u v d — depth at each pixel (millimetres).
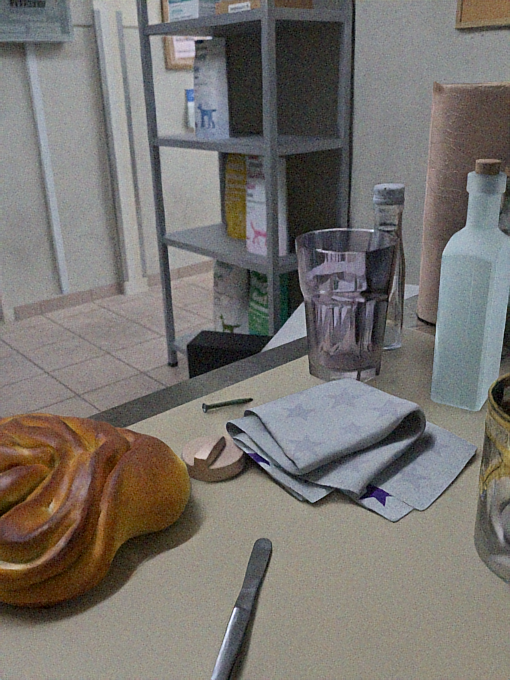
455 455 439
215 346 1959
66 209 3422
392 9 1927
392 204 581
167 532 382
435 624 312
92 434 404
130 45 3411
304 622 315
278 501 406
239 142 2107
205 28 2081
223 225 2717
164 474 380
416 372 576
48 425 406
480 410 508
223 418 509
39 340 3127
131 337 3126
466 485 416
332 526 382
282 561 356
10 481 354
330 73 2170
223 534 379
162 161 3726
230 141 2152
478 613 317
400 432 452
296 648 301
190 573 349
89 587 333
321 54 2177
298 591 335
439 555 356
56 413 2424
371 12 1985
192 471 431
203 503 407
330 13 1960
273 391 550
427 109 1927
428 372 575
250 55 2437
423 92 1922
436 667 289
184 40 3597
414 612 319
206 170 3945
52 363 2862
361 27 2027
